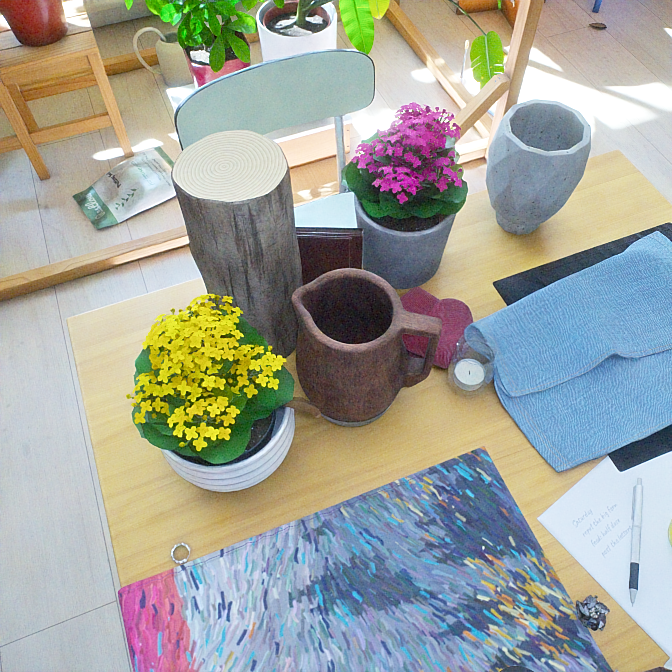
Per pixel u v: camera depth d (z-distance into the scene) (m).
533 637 0.656
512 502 0.734
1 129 2.244
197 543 0.712
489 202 0.994
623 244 0.943
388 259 0.846
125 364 0.840
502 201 0.888
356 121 2.251
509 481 0.748
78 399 1.659
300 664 0.645
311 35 1.780
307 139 2.048
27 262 1.912
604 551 0.703
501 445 0.773
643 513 0.726
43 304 1.827
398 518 0.725
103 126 2.041
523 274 0.915
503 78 1.856
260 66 1.108
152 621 0.666
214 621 0.667
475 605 0.674
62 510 1.499
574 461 0.753
